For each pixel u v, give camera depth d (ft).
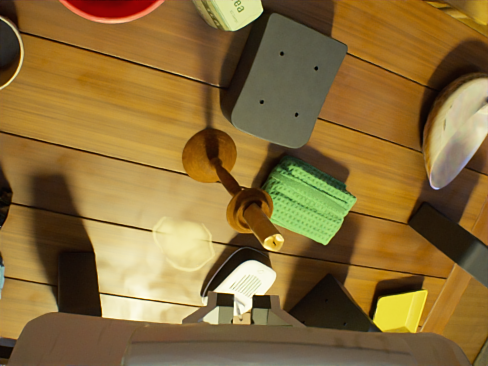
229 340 0.328
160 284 1.882
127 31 1.510
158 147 1.683
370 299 2.278
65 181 1.619
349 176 1.980
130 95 1.587
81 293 1.500
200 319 0.794
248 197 1.336
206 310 0.823
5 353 2.014
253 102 1.593
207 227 1.858
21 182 1.569
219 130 1.730
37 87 1.478
